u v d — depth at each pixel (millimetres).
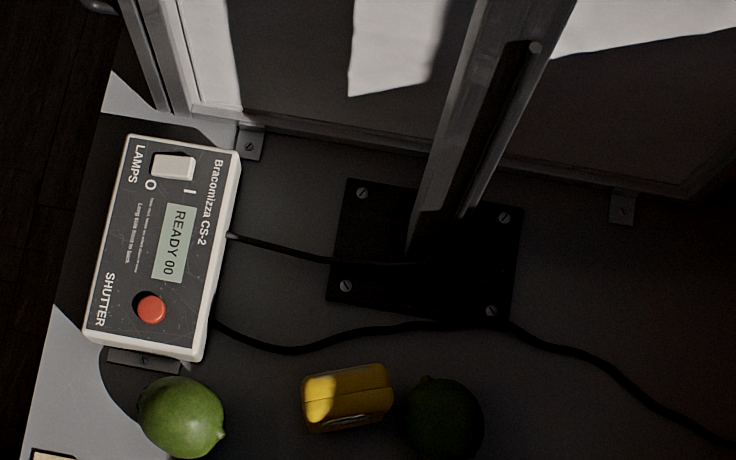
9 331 1672
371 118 875
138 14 741
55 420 854
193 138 920
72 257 890
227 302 884
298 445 856
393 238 894
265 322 881
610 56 694
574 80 740
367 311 886
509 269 891
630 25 648
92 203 902
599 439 864
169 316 834
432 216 757
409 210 901
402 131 891
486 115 567
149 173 863
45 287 1692
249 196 908
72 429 852
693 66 681
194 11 736
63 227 1719
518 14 454
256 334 878
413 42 726
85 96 1779
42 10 1818
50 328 873
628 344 885
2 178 1737
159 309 828
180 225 853
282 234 901
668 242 910
